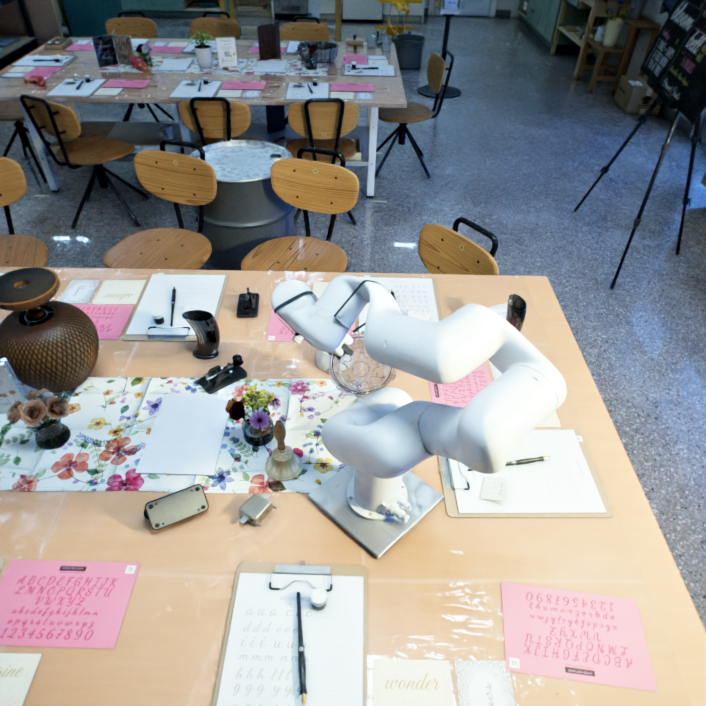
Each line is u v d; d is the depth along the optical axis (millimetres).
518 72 6257
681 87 2658
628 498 1227
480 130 4901
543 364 777
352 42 4099
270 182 2509
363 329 1642
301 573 1082
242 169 2567
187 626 1013
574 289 3112
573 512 1193
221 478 1251
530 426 744
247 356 1556
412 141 4087
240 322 1668
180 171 2379
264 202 2551
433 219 3686
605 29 5620
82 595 1051
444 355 754
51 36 6457
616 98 5513
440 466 1277
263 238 2668
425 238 2144
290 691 931
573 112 5294
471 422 731
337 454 968
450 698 929
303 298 983
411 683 946
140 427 1359
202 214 2526
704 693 940
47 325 1319
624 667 968
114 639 993
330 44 3798
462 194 3965
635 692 940
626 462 1300
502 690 940
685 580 1862
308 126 3095
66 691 932
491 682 949
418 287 1805
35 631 1001
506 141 4720
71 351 1336
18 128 3943
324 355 1497
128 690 934
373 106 3170
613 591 1070
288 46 4036
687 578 1867
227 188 2469
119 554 1115
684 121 4941
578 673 960
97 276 1837
